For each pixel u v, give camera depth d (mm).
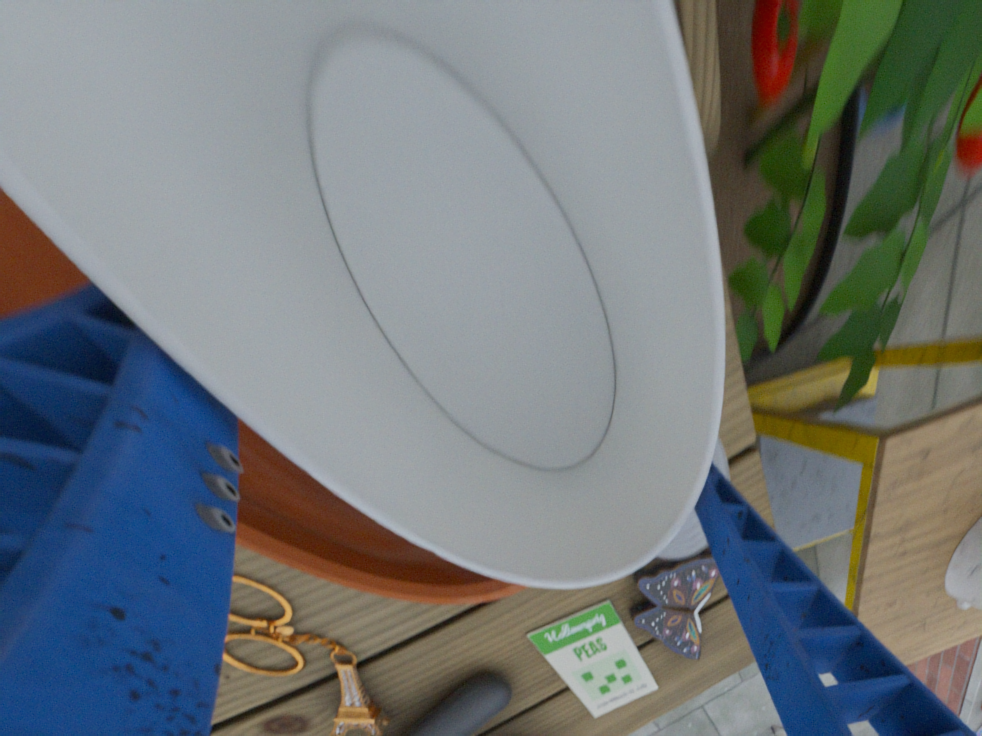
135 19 65
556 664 366
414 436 92
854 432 473
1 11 55
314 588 275
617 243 86
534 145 89
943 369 1143
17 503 51
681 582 341
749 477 326
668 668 423
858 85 613
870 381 948
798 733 70
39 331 57
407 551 189
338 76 84
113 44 63
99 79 61
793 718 71
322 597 279
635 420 107
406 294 96
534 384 109
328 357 81
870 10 287
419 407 100
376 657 319
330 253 90
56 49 58
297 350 75
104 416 53
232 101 75
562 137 81
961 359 757
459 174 91
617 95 66
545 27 69
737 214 643
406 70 85
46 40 58
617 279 93
